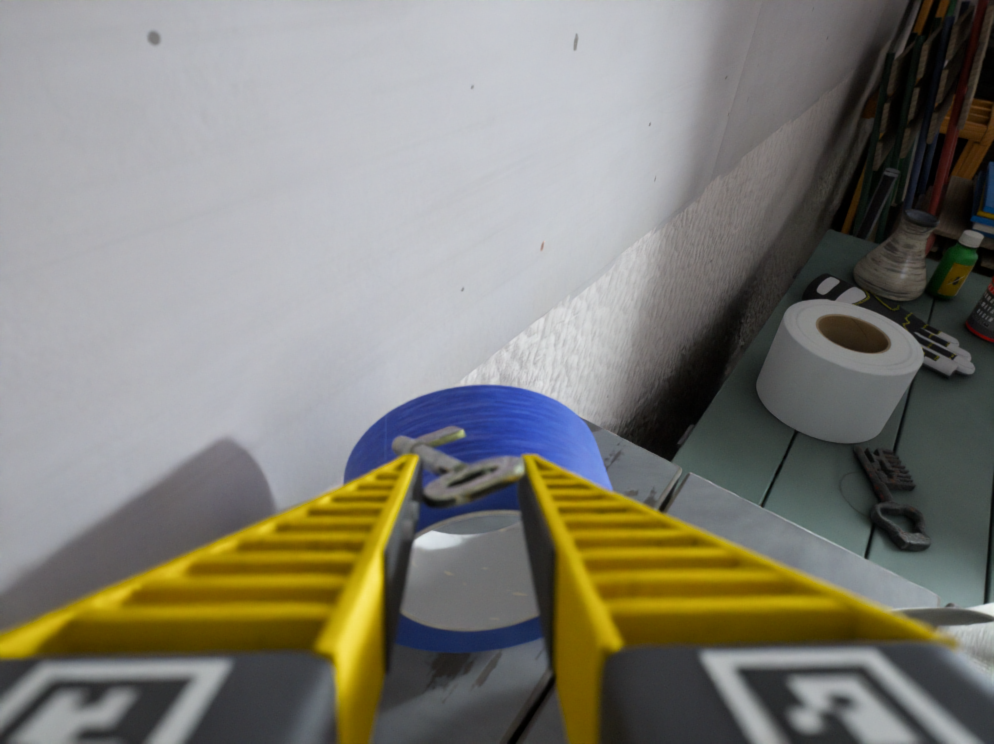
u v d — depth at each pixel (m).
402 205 0.268
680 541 0.103
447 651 0.287
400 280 0.288
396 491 0.129
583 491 0.130
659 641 0.076
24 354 0.166
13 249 0.154
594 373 0.611
